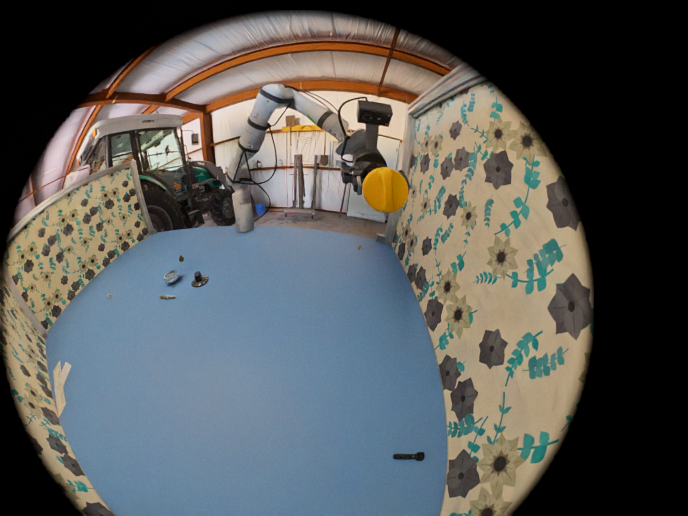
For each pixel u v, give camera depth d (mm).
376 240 710
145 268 573
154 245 782
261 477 157
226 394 248
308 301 412
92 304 403
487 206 136
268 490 143
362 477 153
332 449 189
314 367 289
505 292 122
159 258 631
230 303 405
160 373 259
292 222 3248
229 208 3081
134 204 748
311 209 3436
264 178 3742
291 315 379
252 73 1076
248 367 287
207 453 173
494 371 123
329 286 456
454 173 202
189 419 208
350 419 221
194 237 784
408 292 446
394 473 148
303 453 186
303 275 492
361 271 516
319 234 742
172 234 890
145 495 83
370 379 268
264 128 351
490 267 154
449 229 268
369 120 174
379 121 169
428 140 257
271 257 573
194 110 1816
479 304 181
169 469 137
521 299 91
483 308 171
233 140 3005
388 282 478
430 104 144
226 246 657
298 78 1380
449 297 273
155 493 95
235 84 1364
